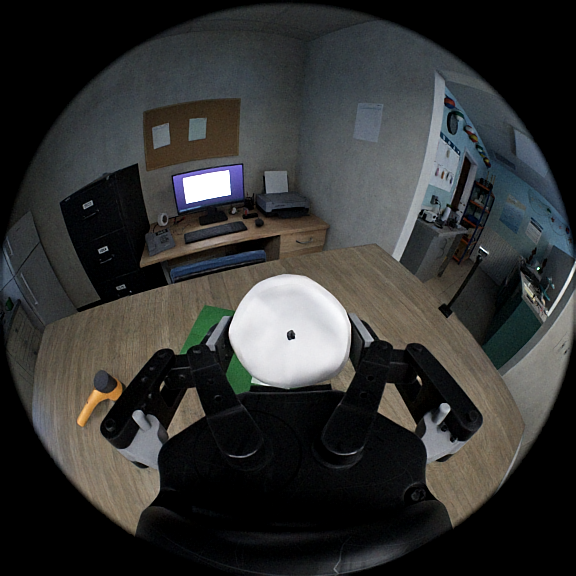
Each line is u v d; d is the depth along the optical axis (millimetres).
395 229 991
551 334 200
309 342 113
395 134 720
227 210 1589
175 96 762
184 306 573
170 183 1275
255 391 66
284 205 1485
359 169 1063
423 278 1960
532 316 703
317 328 113
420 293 715
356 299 658
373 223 1129
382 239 1104
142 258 1015
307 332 115
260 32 487
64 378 274
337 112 975
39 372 216
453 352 498
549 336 211
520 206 1578
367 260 851
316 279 719
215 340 98
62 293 1036
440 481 198
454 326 587
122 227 828
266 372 109
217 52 571
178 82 672
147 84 537
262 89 1010
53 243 810
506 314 1126
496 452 174
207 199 1287
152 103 704
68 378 283
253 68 817
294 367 112
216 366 69
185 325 521
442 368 63
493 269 2757
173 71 562
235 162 1427
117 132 704
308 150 1435
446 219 1715
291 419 53
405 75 411
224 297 617
